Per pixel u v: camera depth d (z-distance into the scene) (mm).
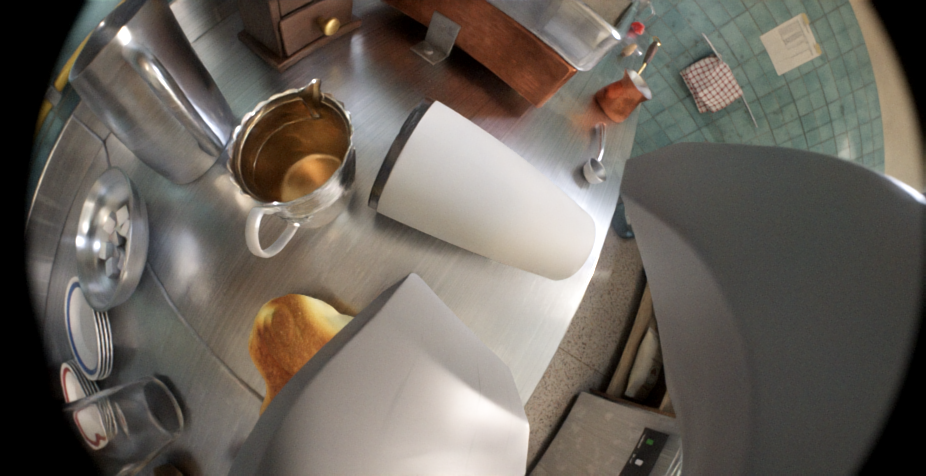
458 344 71
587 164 290
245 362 129
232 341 128
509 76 252
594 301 1419
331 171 191
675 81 879
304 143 172
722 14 466
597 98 364
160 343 88
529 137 283
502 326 221
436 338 62
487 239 166
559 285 254
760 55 458
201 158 125
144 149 66
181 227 122
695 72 737
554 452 965
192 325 112
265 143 131
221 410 104
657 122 1122
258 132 118
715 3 451
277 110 121
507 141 268
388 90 228
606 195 315
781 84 455
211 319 123
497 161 153
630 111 346
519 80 250
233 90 159
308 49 191
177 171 108
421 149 133
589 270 275
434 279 208
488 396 64
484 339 212
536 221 165
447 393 53
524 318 231
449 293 210
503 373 85
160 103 61
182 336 104
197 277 124
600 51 173
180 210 123
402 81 236
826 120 321
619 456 698
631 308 1548
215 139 101
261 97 173
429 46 256
